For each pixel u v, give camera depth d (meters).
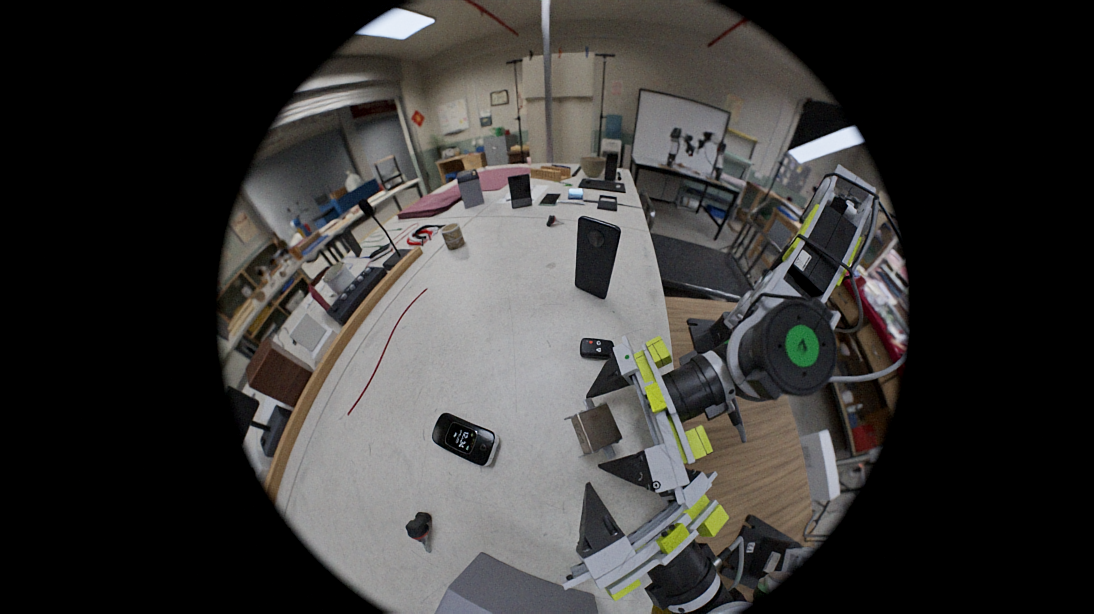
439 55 1.428
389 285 0.450
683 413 0.154
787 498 0.163
